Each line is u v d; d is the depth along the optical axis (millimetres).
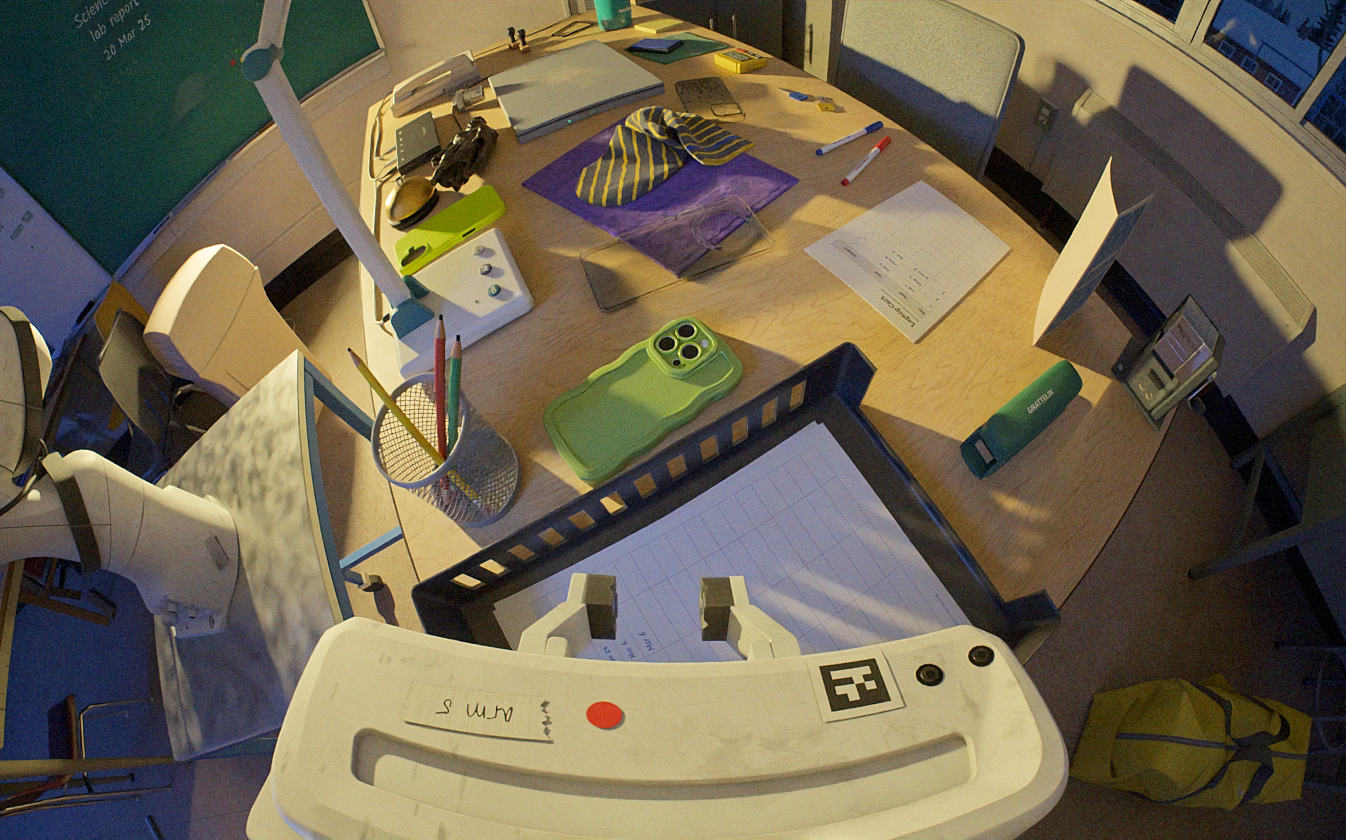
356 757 60
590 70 688
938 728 81
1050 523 305
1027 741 66
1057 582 279
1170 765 345
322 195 268
